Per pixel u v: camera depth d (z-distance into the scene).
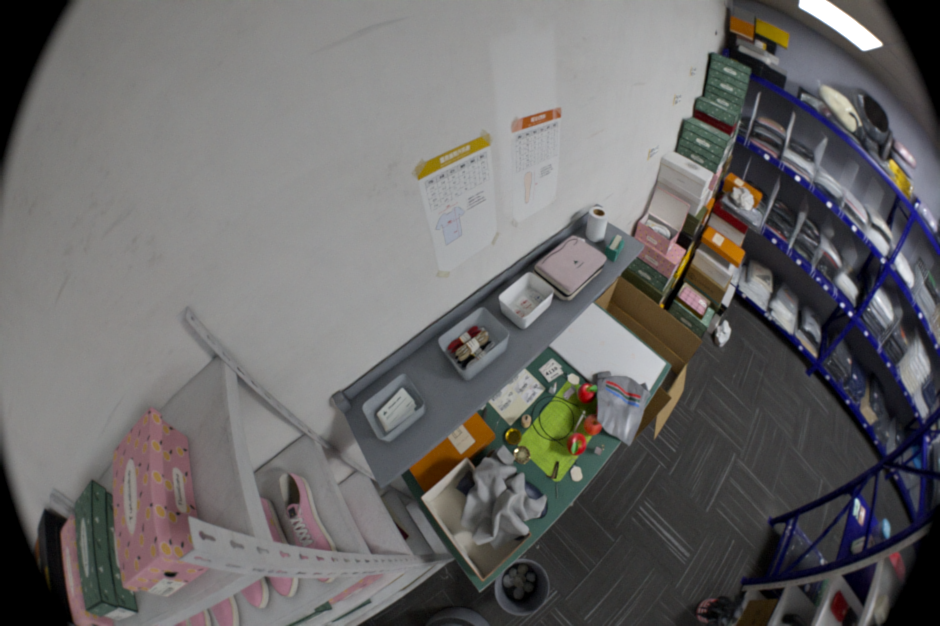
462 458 1.036
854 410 1.121
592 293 0.925
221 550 0.186
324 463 0.687
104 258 0.208
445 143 0.587
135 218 0.239
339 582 0.495
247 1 0.208
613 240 1.014
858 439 1.041
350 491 0.963
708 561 1.146
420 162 0.575
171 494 0.231
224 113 0.285
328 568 0.369
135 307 0.286
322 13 0.295
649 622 1.030
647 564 1.259
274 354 0.562
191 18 0.160
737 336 2.075
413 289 0.756
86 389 0.212
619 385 1.134
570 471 1.002
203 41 0.197
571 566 1.351
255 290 0.468
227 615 0.357
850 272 1.120
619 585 1.223
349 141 0.455
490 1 0.441
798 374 1.696
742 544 1.121
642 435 1.760
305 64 0.330
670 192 1.499
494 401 1.208
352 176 0.496
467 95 0.551
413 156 0.557
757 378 1.800
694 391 1.871
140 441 0.233
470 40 0.476
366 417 0.745
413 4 0.370
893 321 0.668
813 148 1.201
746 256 2.351
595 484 1.627
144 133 0.196
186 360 0.406
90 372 0.219
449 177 0.643
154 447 0.240
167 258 0.312
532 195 0.868
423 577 1.303
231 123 0.301
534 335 0.853
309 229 0.491
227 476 0.308
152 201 0.254
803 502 1.070
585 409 1.139
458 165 0.640
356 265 0.605
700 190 1.319
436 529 0.922
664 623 0.996
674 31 0.867
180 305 0.361
